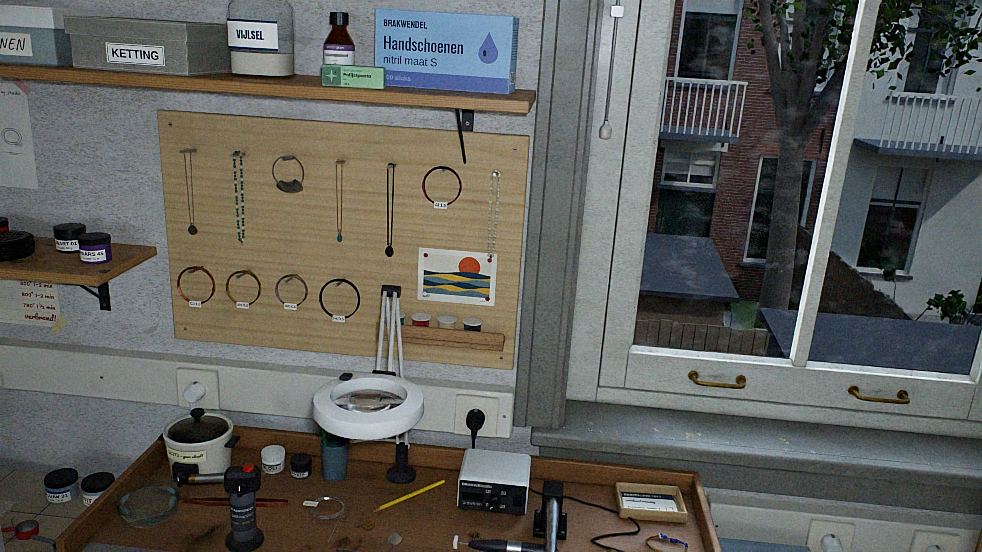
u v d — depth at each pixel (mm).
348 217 1435
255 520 1285
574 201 1386
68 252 1429
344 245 1453
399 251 1446
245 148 1413
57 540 1211
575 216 1395
